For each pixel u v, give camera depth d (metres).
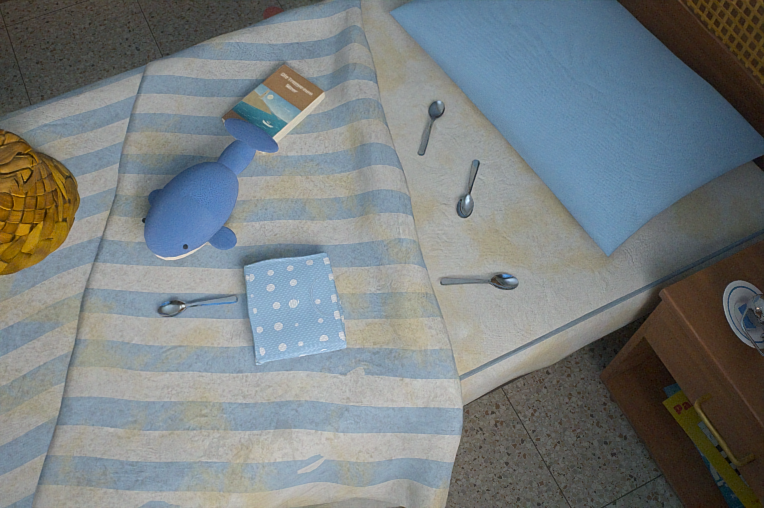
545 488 1.549
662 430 1.489
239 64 1.484
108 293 1.242
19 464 1.109
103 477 1.097
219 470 1.101
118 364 1.182
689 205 1.319
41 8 2.231
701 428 1.482
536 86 1.272
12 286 1.252
